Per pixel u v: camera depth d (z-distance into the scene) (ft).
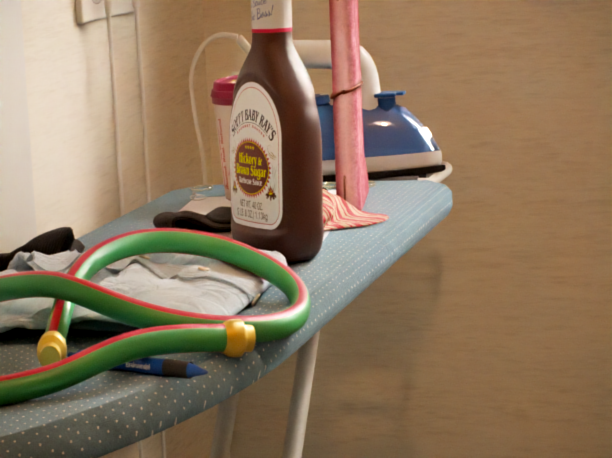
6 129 5.554
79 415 3.687
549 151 7.220
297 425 5.768
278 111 4.925
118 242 4.526
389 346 7.636
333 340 7.734
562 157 7.202
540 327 7.357
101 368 3.845
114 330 4.356
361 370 7.705
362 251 5.108
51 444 3.617
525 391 7.428
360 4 7.436
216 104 6.116
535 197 7.275
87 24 6.554
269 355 4.264
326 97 6.727
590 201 7.186
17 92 5.629
